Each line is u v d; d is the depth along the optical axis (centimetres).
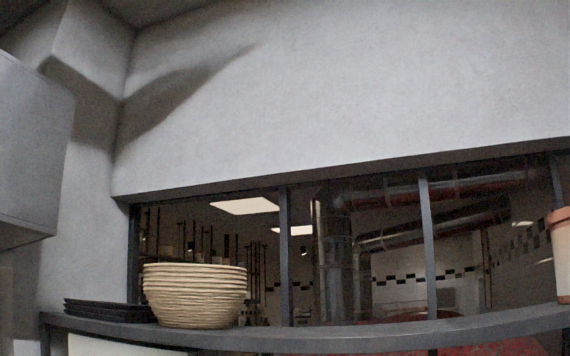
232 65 126.8
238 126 119.4
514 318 58.1
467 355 161.4
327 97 111.4
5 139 69.6
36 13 124.0
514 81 92.9
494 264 461.9
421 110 100.7
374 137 103.5
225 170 116.9
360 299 455.6
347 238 269.5
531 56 92.4
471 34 100.6
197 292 80.9
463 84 98.1
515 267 333.2
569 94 85.9
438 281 736.4
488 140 92.2
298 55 118.7
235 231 605.4
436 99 99.9
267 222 542.1
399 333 62.8
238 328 92.2
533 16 94.5
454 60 100.7
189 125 126.4
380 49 109.6
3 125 69.1
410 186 251.7
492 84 95.1
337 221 269.6
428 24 106.2
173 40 141.1
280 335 72.7
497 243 433.4
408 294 751.2
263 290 860.6
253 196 399.2
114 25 138.7
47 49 109.3
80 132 120.4
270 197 415.3
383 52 109.0
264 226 569.5
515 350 160.7
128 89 142.8
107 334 81.3
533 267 264.5
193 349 81.7
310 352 65.2
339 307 253.0
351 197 268.3
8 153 70.3
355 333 70.1
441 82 100.6
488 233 503.3
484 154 98.3
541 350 168.0
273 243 731.8
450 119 97.2
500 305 417.2
